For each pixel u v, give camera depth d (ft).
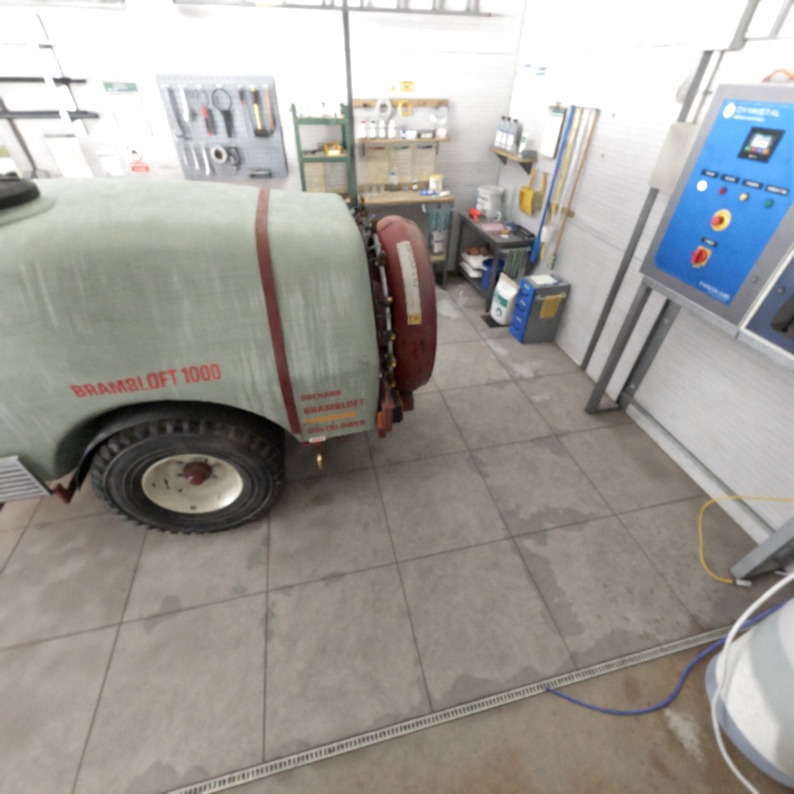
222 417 4.986
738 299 5.308
